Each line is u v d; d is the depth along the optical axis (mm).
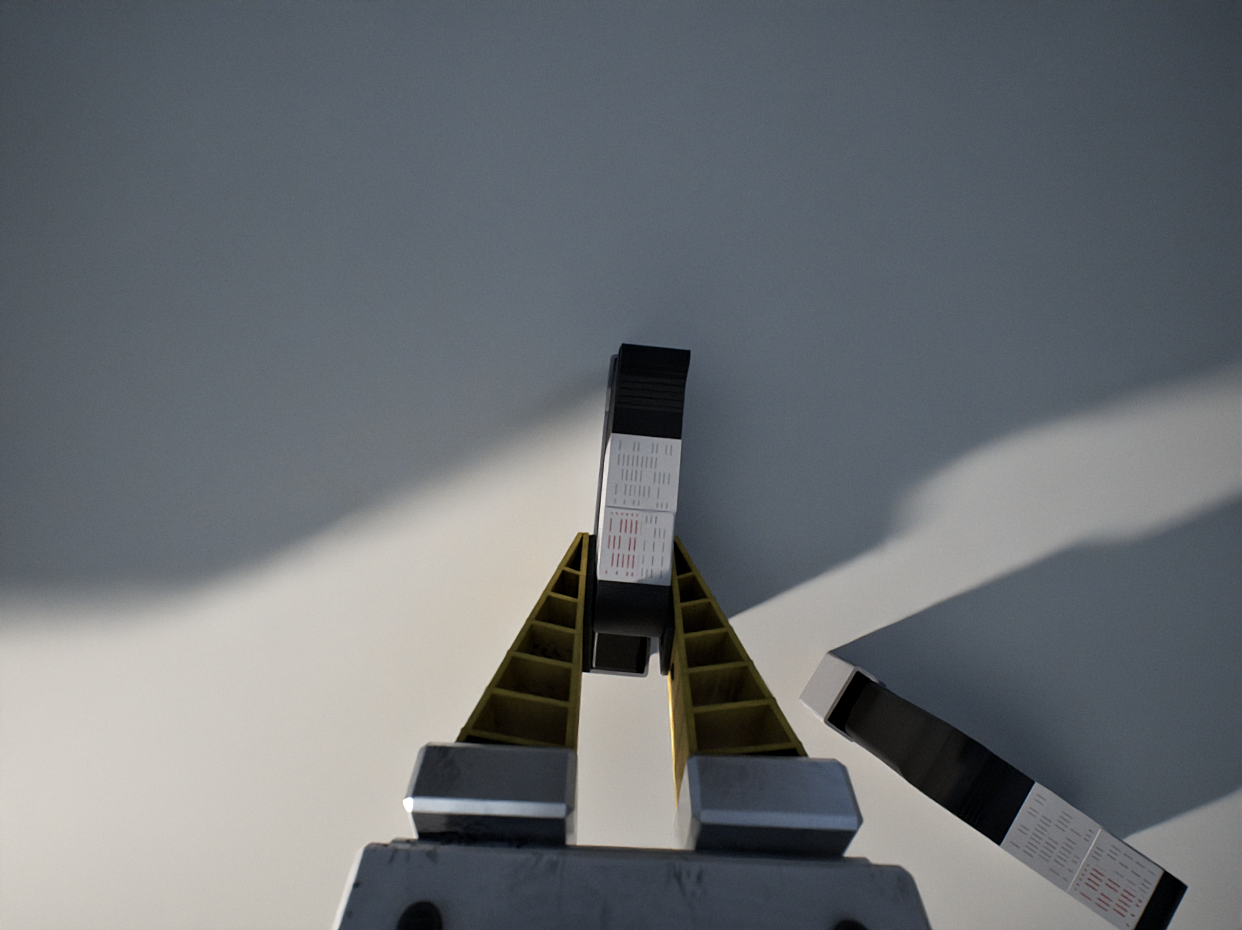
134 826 177
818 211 205
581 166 204
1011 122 211
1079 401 201
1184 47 217
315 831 179
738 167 206
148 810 178
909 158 208
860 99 210
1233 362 204
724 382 198
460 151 203
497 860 89
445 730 183
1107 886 131
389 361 195
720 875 88
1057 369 202
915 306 203
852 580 192
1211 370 204
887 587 192
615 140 206
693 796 99
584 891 86
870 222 205
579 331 198
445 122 204
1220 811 188
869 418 198
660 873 88
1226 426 202
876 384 199
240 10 206
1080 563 195
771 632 190
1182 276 207
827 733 187
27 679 181
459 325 197
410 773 182
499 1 210
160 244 197
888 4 215
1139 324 205
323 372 194
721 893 86
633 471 138
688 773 102
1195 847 187
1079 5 217
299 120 203
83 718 180
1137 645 193
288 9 207
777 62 211
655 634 140
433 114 205
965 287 204
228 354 193
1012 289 205
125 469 189
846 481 195
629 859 89
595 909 84
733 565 191
